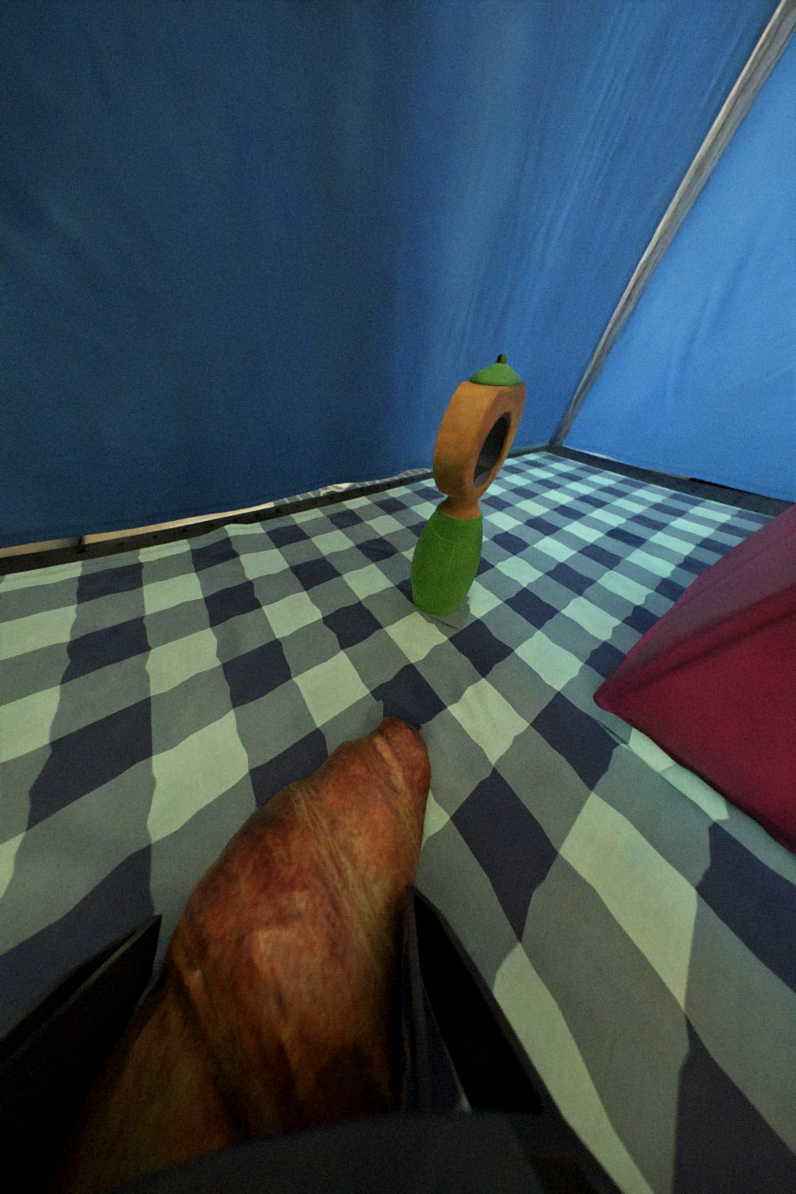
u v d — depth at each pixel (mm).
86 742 145
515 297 391
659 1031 102
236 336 245
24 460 225
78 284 196
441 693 176
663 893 121
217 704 161
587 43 299
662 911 118
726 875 130
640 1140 93
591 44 302
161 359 227
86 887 113
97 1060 80
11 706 157
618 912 116
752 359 451
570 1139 57
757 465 481
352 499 370
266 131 211
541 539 330
